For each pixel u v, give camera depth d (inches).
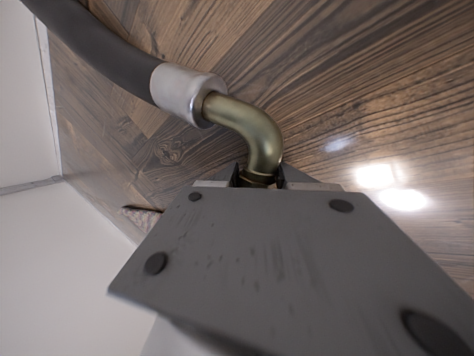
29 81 7.74
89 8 4.33
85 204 24.24
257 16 2.80
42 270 18.05
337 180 3.82
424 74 2.30
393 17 2.15
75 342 17.45
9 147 11.84
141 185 9.92
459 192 2.88
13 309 15.53
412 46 2.21
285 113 3.50
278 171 3.54
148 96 3.46
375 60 2.45
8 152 12.37
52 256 19.14
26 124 10.36
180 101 2.96
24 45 6.28
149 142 6.71
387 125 2.82
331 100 2.99
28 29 5.87
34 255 18.11
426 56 2.21
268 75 3.24
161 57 4.15
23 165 15.28
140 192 10.73
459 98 2.28
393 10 2.12
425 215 3.35
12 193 19.05
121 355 19.66
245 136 3.14
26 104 8.91
